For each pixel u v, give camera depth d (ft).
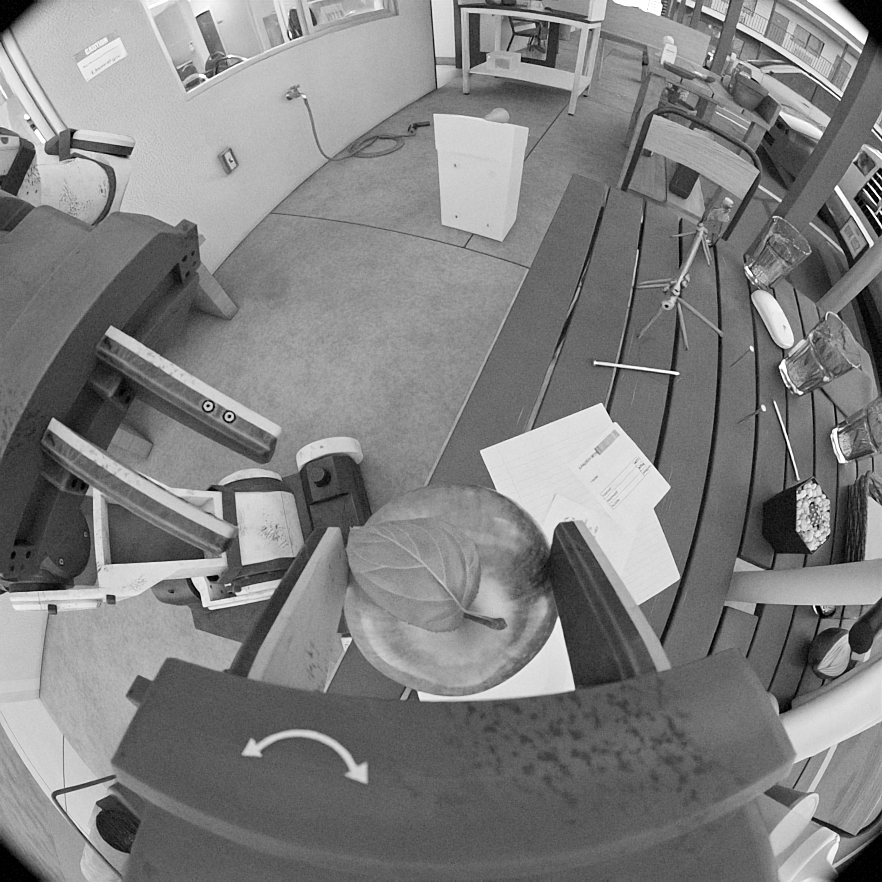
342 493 2.921
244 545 1.386
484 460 1.145
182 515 0.237
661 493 1.069
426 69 6.444
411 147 5.853
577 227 1.500
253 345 4.314
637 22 4.510
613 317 1.308
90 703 2.650
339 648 3.089
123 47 1.158
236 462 3.785
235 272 4.864
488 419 1.192
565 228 1.497
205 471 3.771
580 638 0.232
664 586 0.967
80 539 0.898
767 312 1.243
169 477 3.773
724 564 0.965
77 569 0.827
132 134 2.254
